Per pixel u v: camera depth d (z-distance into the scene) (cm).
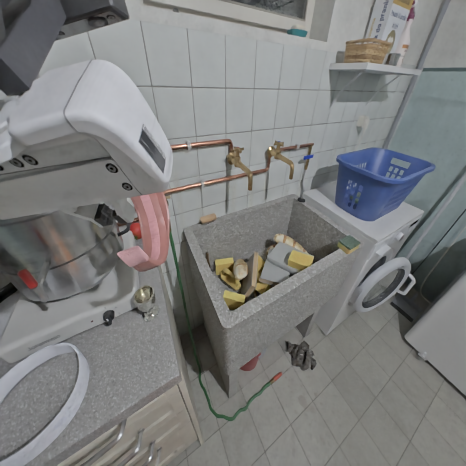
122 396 40.3
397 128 166.4
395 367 131.0
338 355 135.3
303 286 76.2
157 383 42.3
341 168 107.4
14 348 40.7
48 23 14.8
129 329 50.9
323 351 136.9
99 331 50.2
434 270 165.1
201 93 72.8
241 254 125.5
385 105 140.6
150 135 13.5
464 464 98.4
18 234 35.6
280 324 84.0
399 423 109.4
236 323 60.7
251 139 93.9
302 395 117.3
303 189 132.5
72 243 42.1
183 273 112.2
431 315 123.5
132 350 47.1
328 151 130.5
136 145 12.0
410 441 104.0
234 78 76.5
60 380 42.0
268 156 101.0
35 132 10.1
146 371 43.9
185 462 95.2
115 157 12.9
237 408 111.5
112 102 11.0
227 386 109.5
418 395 119.6
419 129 153.8
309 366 124.9
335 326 145.3
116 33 54.2
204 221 97.7
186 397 61.4
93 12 16.1
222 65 72.1
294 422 107.9
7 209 16.6
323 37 92.2
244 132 90.2
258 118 90.6
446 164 144.5
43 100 10.5
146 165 13.2
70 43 50.7
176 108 70.7
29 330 42.6
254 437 102.8
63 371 43.3
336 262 83.6
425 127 150.4
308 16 91.6
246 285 100.3
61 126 10.0
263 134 96.3
